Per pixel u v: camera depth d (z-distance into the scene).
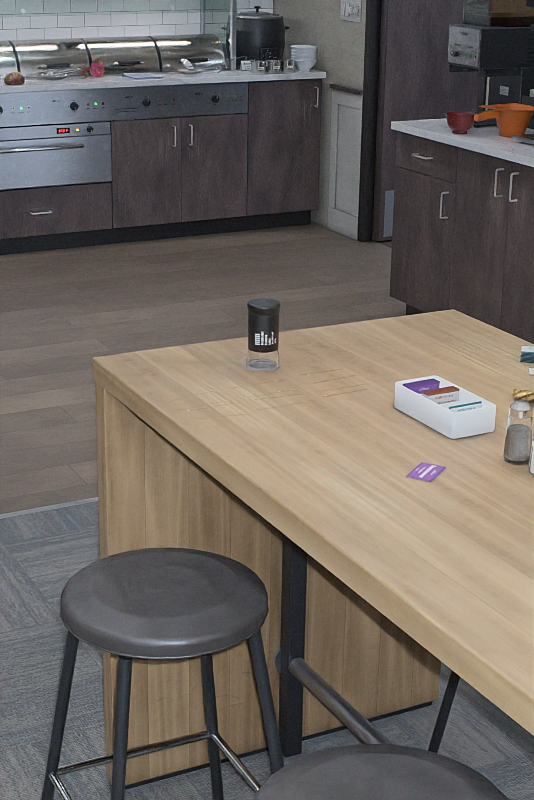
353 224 7.621
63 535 4.026
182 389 2.425
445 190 5.658
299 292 6.578
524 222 5.231
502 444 2.200
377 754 1.848
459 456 2.150
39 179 7.054
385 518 1.928
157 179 7.359
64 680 2.426
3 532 4.038
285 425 2.266
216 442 2.190
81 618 2.214
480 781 1.806
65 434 4.787
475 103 7.602
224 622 2.203
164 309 6.269
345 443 2.194
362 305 6.382
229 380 2.474
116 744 2.201
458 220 5.608
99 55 7.305
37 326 5.992
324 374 2.514
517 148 5.287
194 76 7.314
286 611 2.885
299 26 7.869
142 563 2.373
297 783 1.784
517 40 5.723
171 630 2.173
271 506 1.999
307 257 7.230
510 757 3.003
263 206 7.696
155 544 2.721
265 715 2.310
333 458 2.134
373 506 1.966
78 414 4.975
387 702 3.128
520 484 2.049
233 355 2.611
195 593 2.273
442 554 1.824
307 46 7.684
